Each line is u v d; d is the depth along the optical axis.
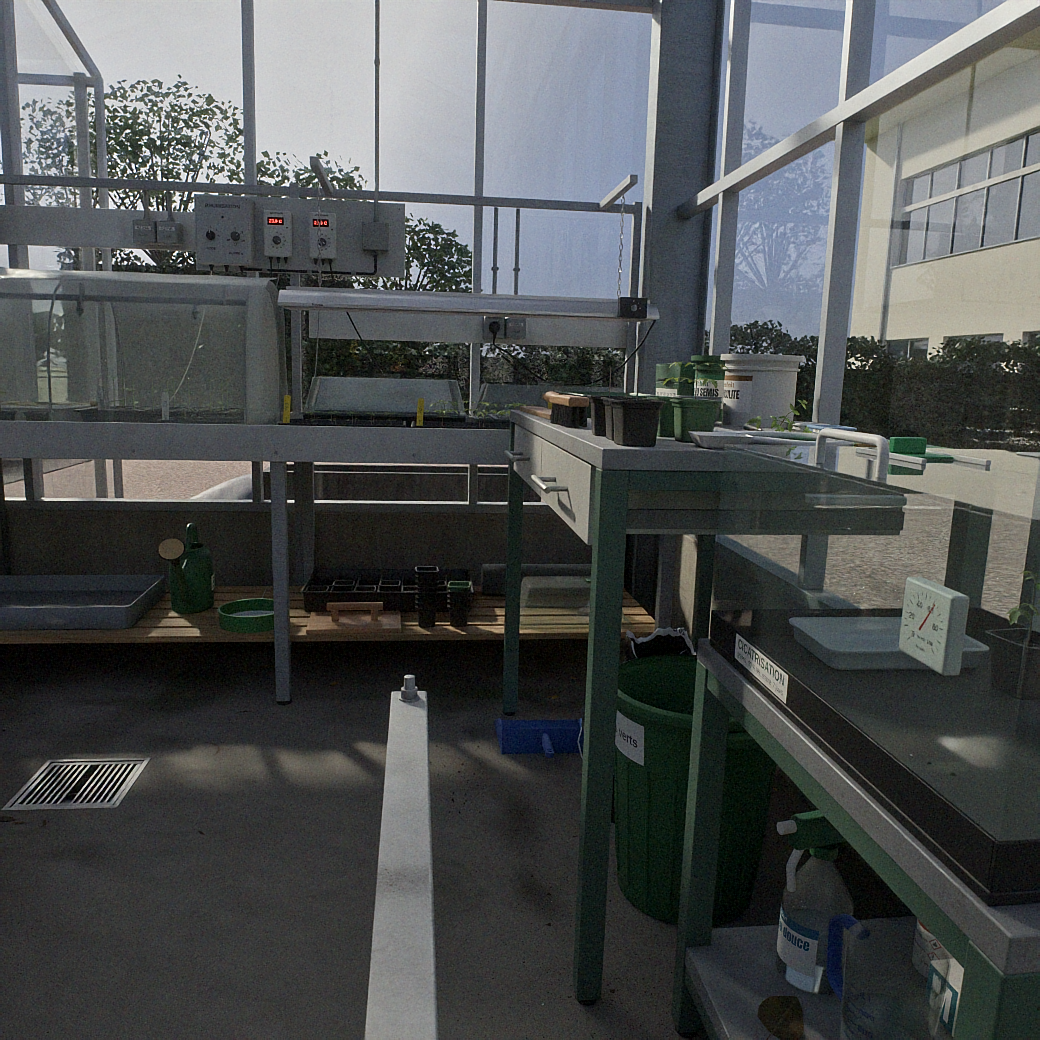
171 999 1.294
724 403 1.851
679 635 2.276
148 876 1.607
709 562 2.408
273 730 2.279
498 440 2.373
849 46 1.802
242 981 1.339
